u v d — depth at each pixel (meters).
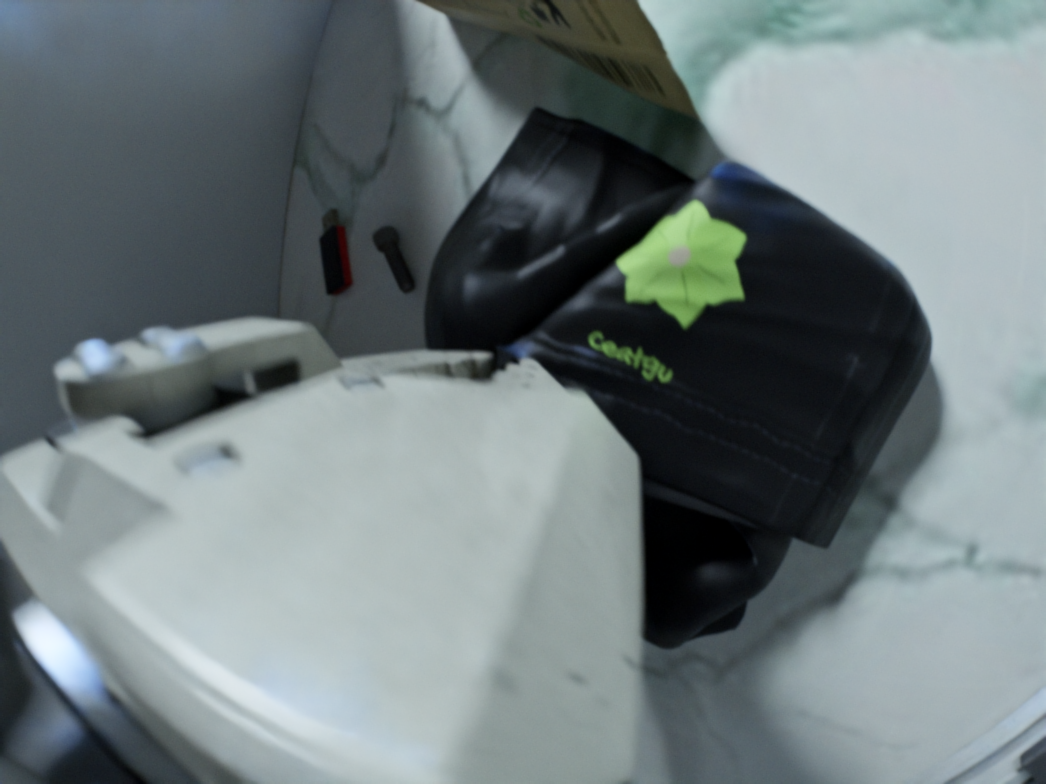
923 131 0.072
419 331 0.194
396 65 0.183
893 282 0.074
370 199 0.205
